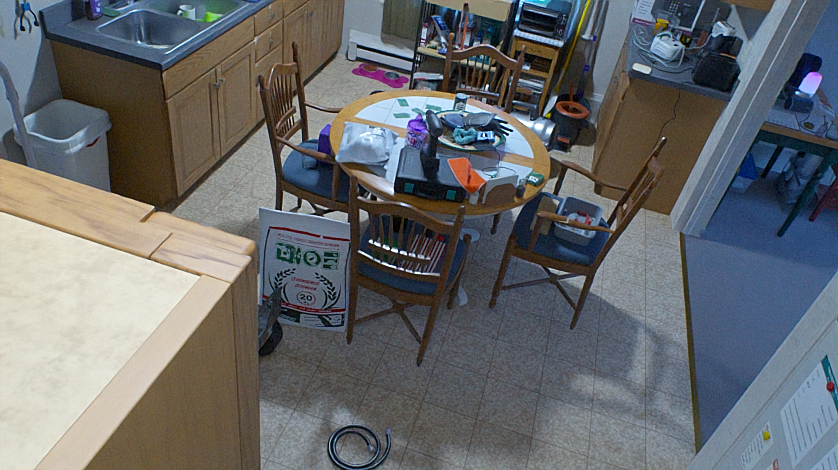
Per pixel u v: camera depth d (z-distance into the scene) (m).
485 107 3.425
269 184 3.861
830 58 4.422
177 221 0.305
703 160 3.884
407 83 5.213
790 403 1.972
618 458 2.715
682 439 2.842
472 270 3.522
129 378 0.226
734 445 2.323
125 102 3.168
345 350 2.951
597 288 3.562
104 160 3.255
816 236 4.325
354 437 2.605
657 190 4.167
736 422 2.385
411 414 2.732
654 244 3.971
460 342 3.095
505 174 2.929
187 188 3.531
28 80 3.024
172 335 0.243
